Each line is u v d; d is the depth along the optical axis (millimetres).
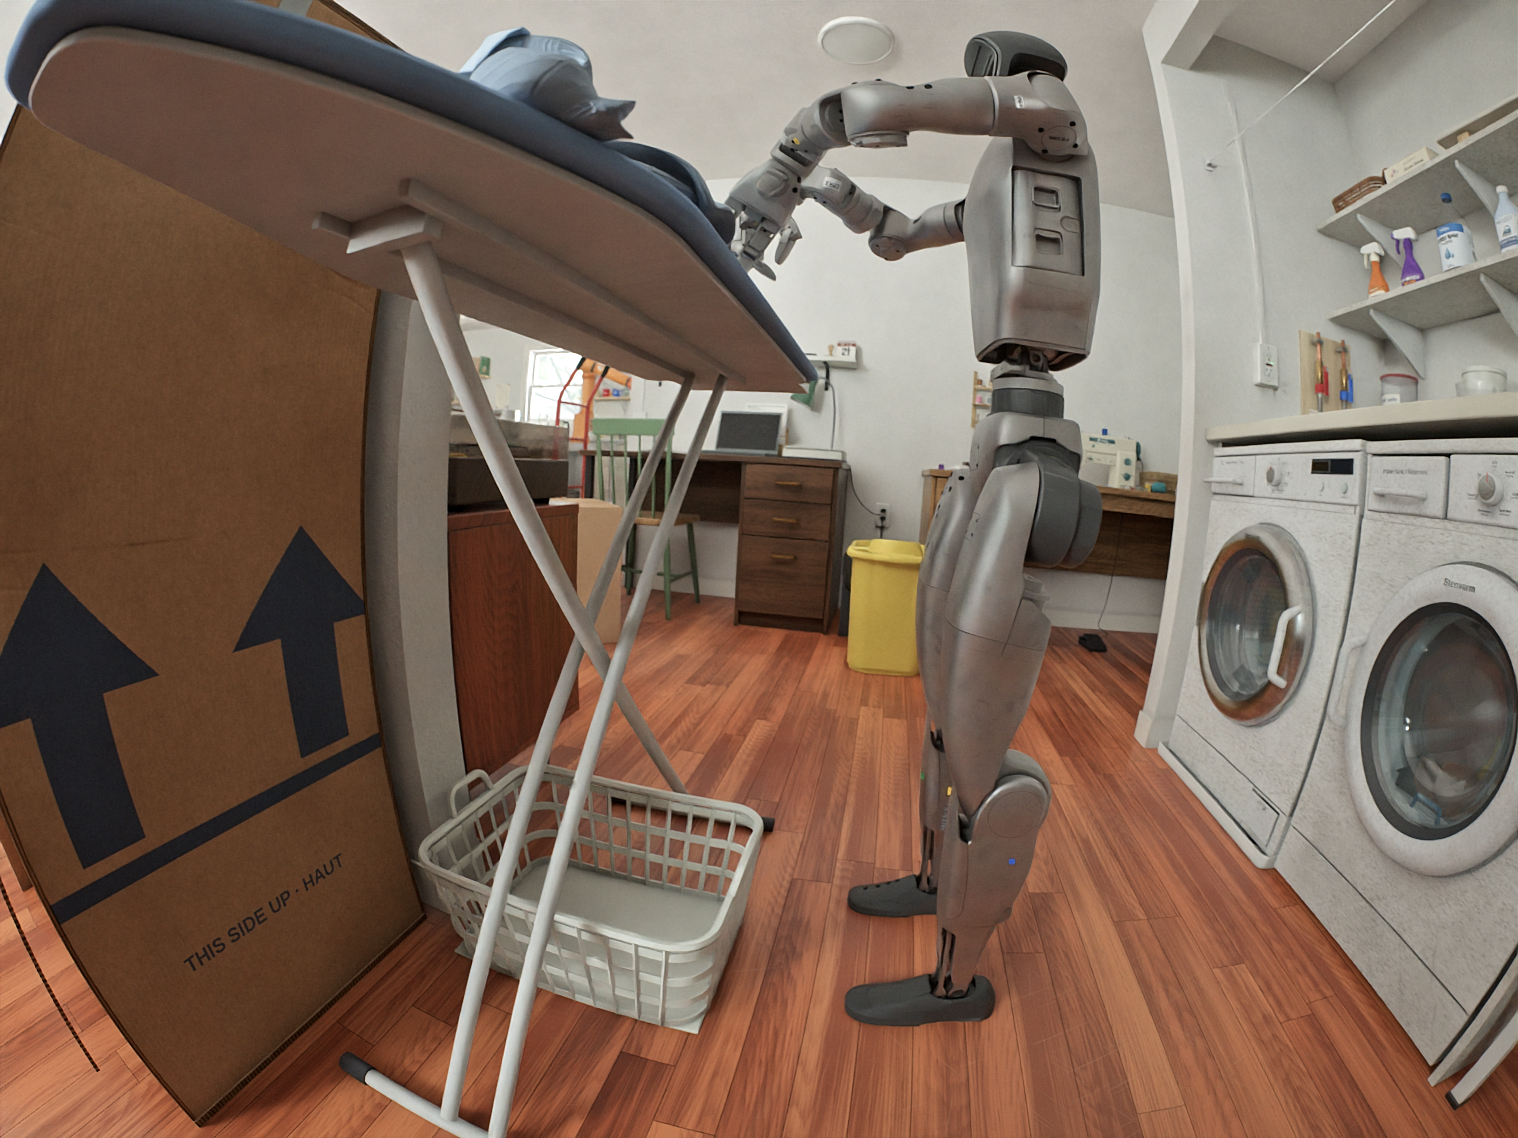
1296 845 770
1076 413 2817
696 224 392
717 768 1339
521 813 574
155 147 128
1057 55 536
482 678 870
